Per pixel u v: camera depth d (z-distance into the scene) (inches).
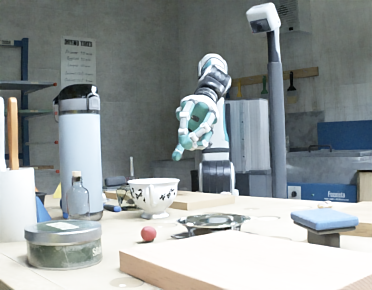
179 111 43.03
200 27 149.96
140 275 18.90
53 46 126.30
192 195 43.33
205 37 148.41
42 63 124.05
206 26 147.87
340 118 113.44
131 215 36.63
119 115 141.62
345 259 16.82
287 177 102.74
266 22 58.97
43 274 19.50
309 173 98.30
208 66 49.39
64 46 128.48
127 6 143.64
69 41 129.56
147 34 149.05
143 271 18.67
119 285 18.06
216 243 21.17
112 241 26.74
